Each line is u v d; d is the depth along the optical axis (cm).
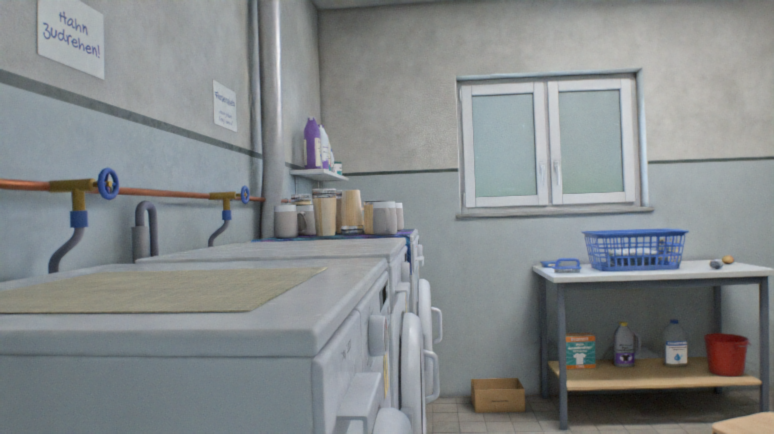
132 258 122.9
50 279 78.4
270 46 216.2
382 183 355.6
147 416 40.2
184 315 46.1
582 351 323.8
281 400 39.3
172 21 151.4
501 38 347.7
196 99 166.4
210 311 47.0
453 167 351.3
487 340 350.3
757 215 333.9
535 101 356.6
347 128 357.4
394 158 354.8
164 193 134.4
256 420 39.5
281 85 219.6
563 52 344.1
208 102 175.6
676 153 338.2
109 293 59.8
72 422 40.8
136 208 123.6
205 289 60.9
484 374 350.7
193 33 165.2
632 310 341.7
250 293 56.7
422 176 353.2
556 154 355.7
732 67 334.4
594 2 342.0
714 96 335.6
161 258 114.5
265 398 39.4
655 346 340.5
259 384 39.4
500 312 349.4
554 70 344.8
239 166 202.7
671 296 339.3
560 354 290.5
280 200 220.6
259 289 59.6
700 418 294.9
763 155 333.1
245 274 75.5
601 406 322.4
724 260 306.7
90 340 40.6
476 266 350.5
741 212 334.8
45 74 99.0
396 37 353.9
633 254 298.6
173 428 40.1
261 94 217.8
